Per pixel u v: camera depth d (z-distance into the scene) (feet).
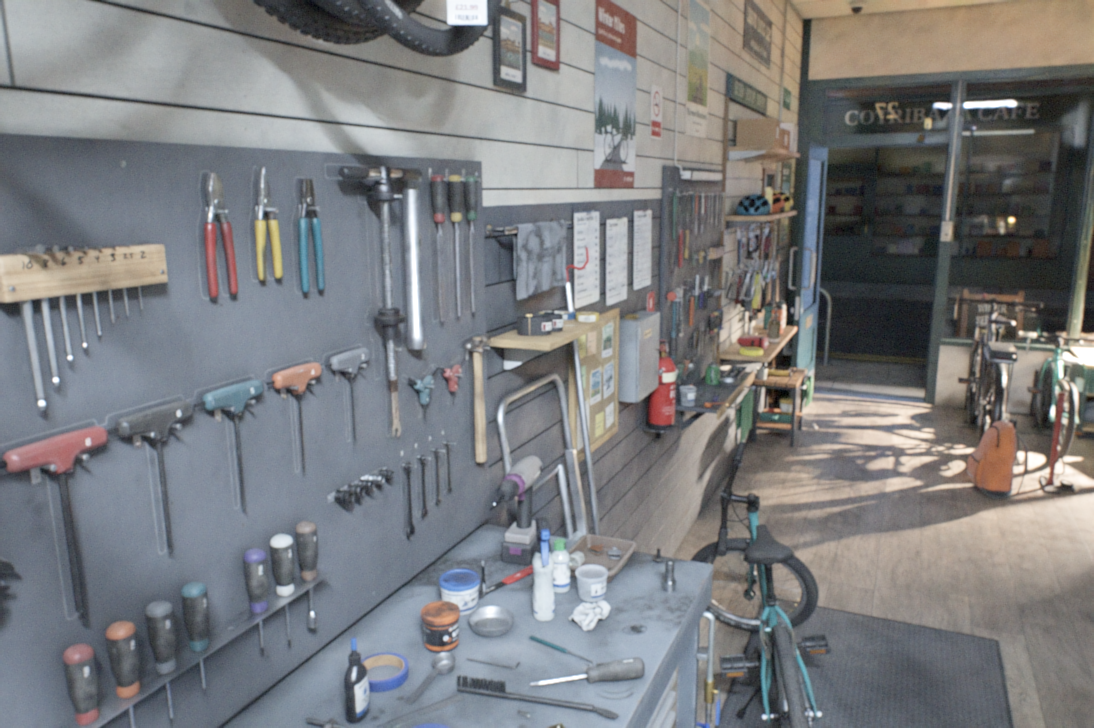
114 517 3.571
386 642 5.136
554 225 7.328
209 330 3.975
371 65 5.070
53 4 3.211
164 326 3.733
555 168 7.748
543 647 5.067
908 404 22.208
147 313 3.644
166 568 3.850
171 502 3.847
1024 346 20.977
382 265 5.231
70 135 3.319
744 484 16.311
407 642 5.135
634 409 10.639
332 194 4.731
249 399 4.168
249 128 4.196
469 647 5.073
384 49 5.180
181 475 3.888
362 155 4.956
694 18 11.808
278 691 4.642
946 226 21.113
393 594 5.760
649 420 11.021
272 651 4.567
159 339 3.713
